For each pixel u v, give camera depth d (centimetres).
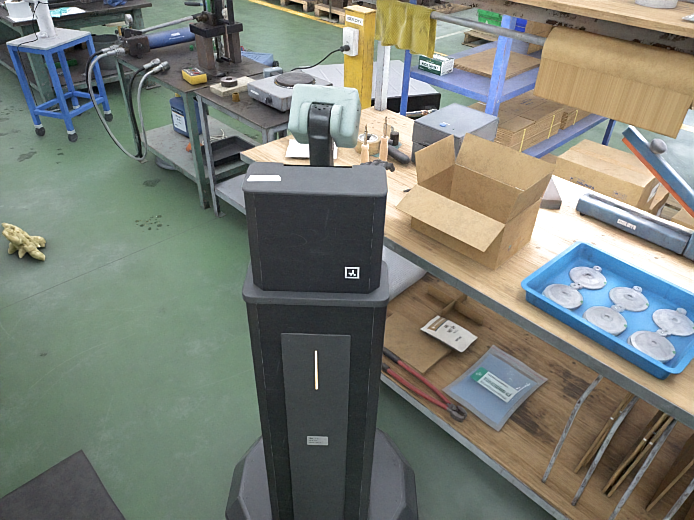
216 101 265.5
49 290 263.3
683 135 435.0
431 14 180.4
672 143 421.9
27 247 277.8
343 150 206.8
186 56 328.9
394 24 192.9
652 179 235.1
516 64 248.3
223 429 202.4
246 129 422.5
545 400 190.9
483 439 177.4
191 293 264.2
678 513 158.8
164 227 309.8
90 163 370.3
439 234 157.7
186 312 253.2
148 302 258.1
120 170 363.4
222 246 296.3
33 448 194.0
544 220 170.1
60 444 195.5
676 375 119.7
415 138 192.7
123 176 356.8
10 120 424.8
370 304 93.2
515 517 178.1
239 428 202.9
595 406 189.4
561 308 129.2
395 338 211.6
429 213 148.6
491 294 140.4
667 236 155.6
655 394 115.3
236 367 226.9
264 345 100.1
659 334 126.8
